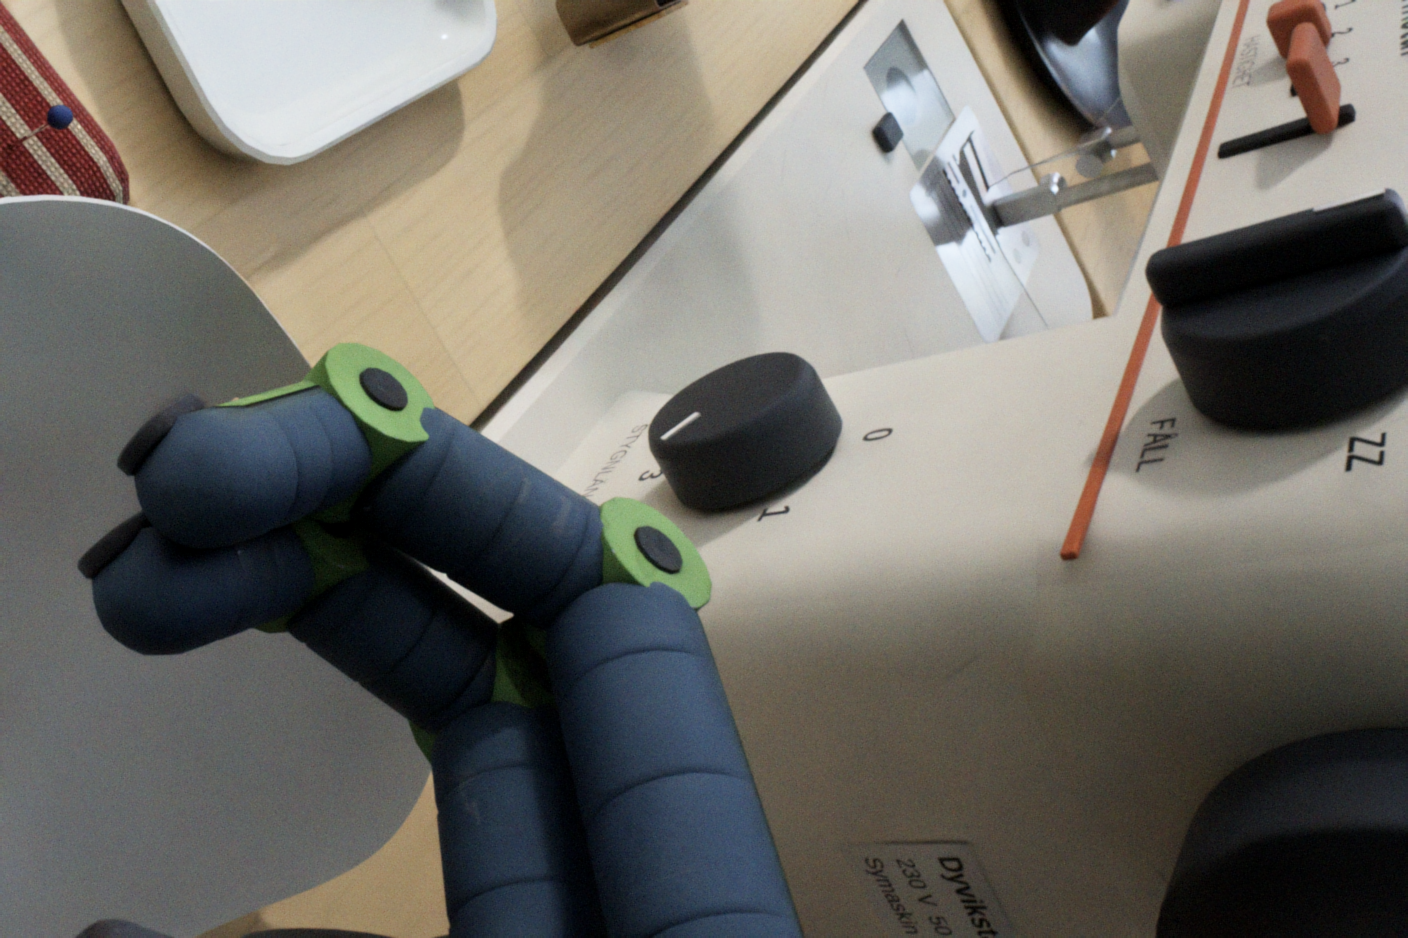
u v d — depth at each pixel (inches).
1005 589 8.80
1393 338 7.71
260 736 9.77
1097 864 9.08
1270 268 8.40
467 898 5.84
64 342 7.79
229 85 11.96
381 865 10.85
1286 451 8.02
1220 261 8.58
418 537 6.31
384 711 9.89
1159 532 8.20
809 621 9.79
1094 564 8.40
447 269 13.19
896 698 9.48
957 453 10.12
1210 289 8.68
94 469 8.43
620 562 6.28
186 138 11.73
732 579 10.39
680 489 11.40
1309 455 7.86
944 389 11.08
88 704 9.20
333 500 6.08
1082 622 8.38
